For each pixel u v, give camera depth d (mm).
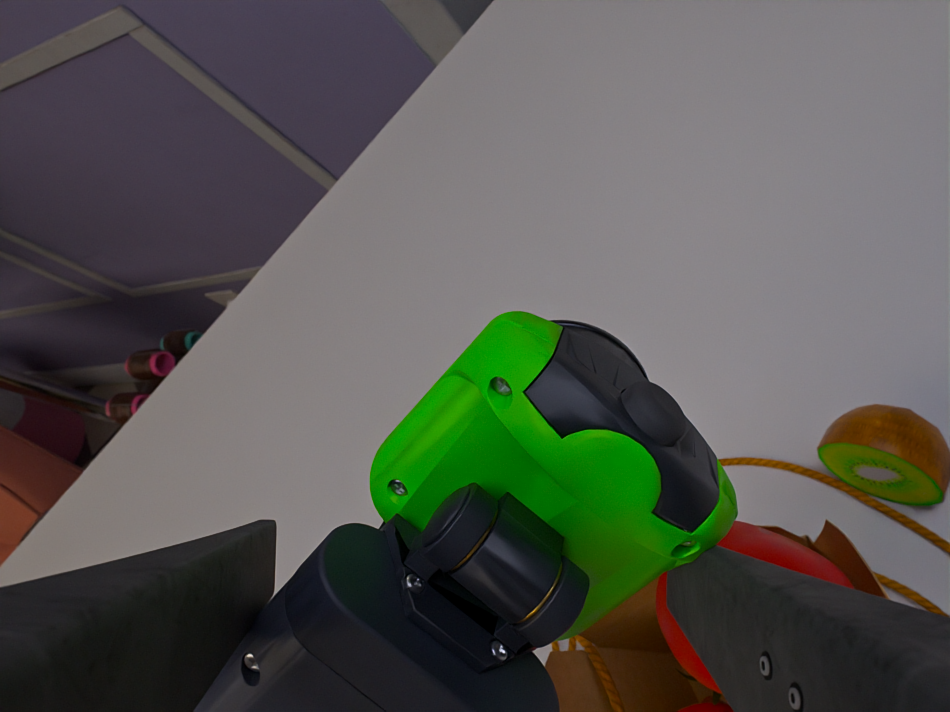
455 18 742
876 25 465
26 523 1266
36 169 1129
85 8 786
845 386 403
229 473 627
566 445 116
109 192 1169
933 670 68
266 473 604
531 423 118
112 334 1898
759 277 448
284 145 968
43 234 1356
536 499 132
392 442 143
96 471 723
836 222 436
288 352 641
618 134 539
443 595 132
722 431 428
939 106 429
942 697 65
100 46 840
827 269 429
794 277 437
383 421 560
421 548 127
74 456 2299
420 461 139
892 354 397
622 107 545
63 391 1515
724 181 482
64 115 981
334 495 560
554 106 580
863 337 407
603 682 310
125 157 1062
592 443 114
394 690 122
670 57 539
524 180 570
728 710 242
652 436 114
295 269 674
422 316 576
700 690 388
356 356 598
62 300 1694
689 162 501
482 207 583
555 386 116
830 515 386
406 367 567
